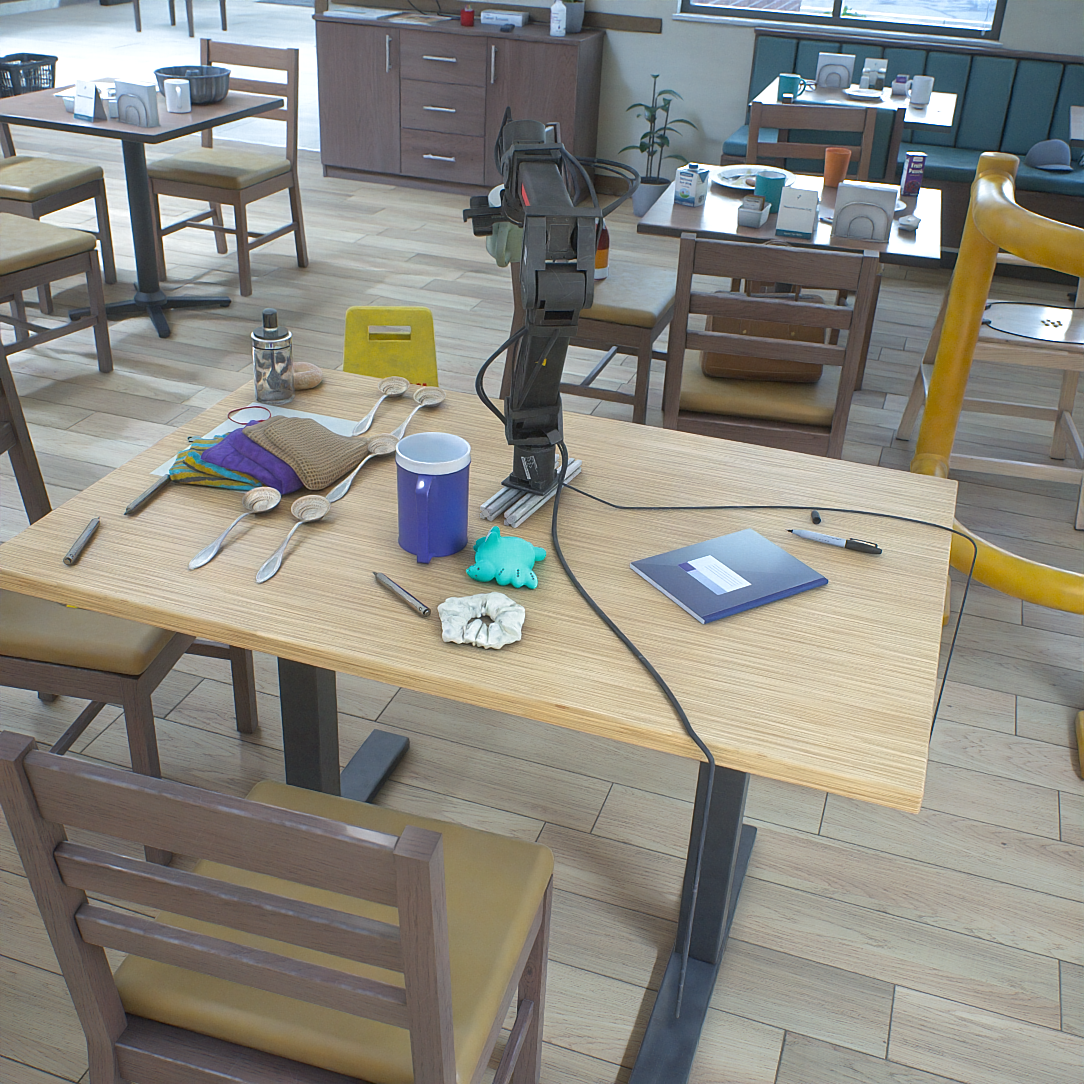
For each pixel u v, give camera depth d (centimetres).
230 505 177.5
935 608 162.0
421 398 212.7
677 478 192.0
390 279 512.6
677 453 199.9
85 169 462.3
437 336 456.6
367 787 234.3
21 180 443.6
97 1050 138.7
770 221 329.4
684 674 146.4
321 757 209.1
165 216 579.0
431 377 301.0
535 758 248.8
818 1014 197.0
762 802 240.4
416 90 619.2
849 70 523.0
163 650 205.8
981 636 296.1
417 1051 120.3
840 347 280.8
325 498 175.9
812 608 160.6
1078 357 328.4
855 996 200.4
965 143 576.0
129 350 430.3
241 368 420.8
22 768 112.5
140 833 113.2
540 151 170.5
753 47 599.0
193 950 122.5
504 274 525.8
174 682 265.2
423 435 168.3
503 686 142.6
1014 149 570.5
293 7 1283.4
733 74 607.5
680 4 606.3
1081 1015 199.3
